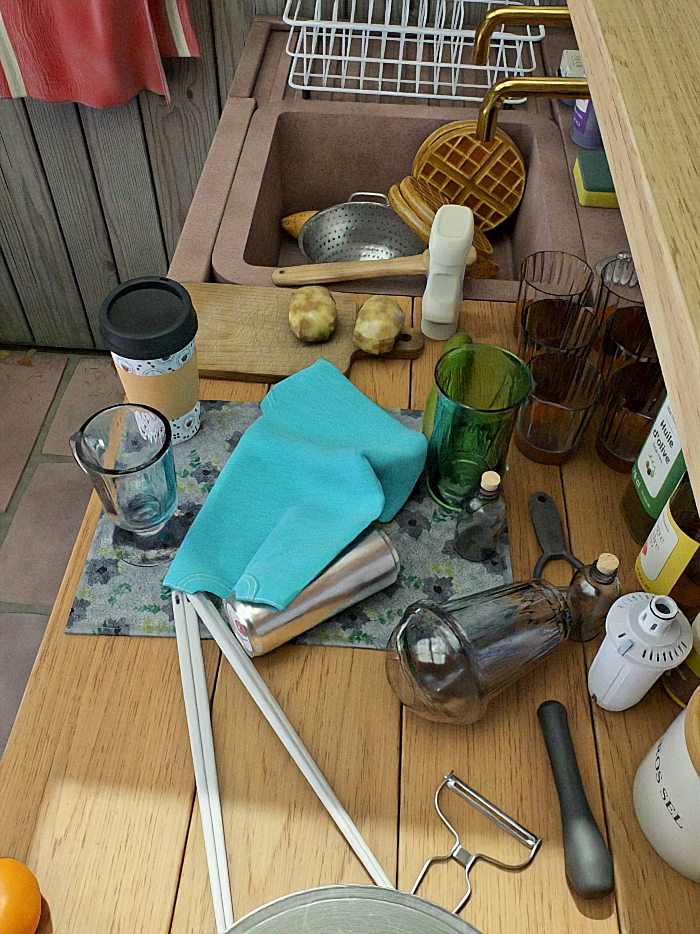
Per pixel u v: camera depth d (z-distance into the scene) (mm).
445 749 634
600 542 762
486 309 975
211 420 847
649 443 712
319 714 651
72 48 1508
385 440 780
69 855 581
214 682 669
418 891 570
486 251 1205
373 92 1301
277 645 658
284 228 1353
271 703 643
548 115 1305
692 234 325
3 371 2176
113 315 725
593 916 561
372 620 701
